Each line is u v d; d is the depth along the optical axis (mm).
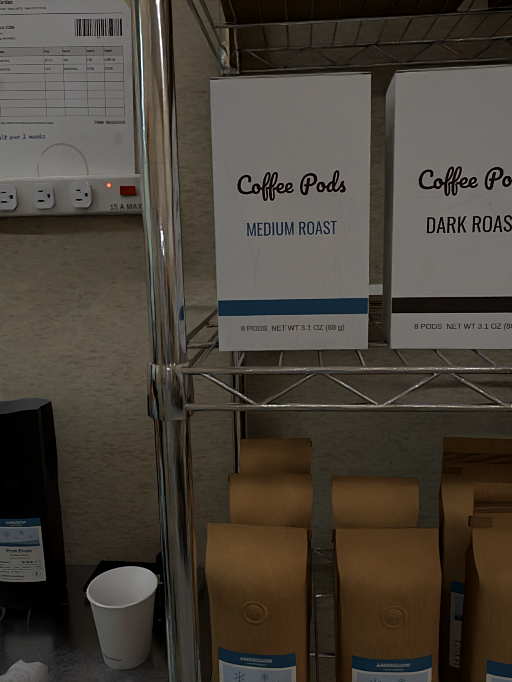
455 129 398
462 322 421
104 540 918
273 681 478
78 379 873
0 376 882
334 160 409
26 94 801
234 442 843
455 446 566
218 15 765
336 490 579
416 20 747
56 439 893
